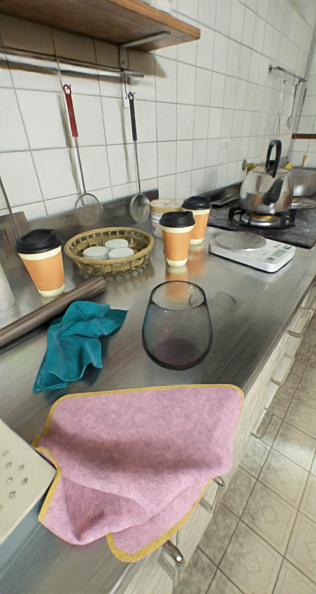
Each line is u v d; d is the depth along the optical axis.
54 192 0.626
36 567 0.186
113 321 0.411
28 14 0.450
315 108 1.656
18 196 0.567
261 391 0.609
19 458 0.203
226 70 0.982
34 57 0.465
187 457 0.238
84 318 0.399
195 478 0.217
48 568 0.185
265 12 1.052
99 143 0.674
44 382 0.318
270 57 1.207
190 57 0.817
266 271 0.569
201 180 1.105
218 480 0.309
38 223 0.612
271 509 0.869
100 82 0.620
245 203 0.828
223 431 0.271
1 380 0.329
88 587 0.177
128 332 0.404
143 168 0.824
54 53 0.525
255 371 0.338
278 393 1.254
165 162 0.893
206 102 0.954
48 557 0.190
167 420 0.279
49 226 0.635
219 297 0.484
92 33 0.546
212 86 0.950
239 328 0.408
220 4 0.839
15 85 0.494
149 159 0.831
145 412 0.287
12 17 0.456
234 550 0.784
